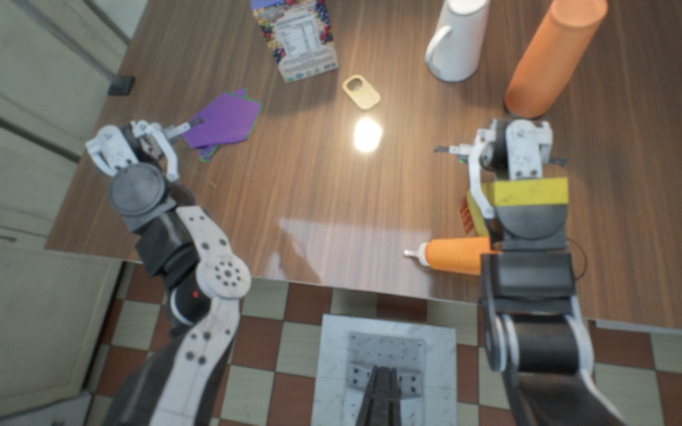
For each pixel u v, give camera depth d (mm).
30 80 1047
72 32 1168
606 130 619
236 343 1350
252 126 744
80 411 1273
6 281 1014
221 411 1275
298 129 724
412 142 672
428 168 648
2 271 1002
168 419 223
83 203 746
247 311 1386
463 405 1161
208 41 857
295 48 683
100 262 1340
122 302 1486
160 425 218
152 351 1393
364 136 693
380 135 688
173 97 811
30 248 1074
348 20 807
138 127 374
